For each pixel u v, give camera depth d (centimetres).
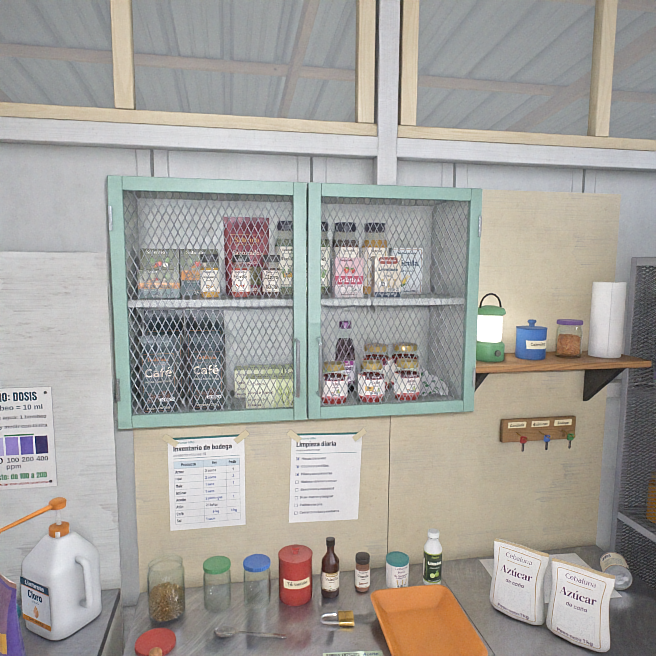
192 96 300.2
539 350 154.1
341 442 161.2
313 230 121.9
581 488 179.5
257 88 292.0
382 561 168.8
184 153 148.7
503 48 251.4
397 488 166.6
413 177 161.9
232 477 156.2
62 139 138.0
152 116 141.9
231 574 159.8
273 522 160.3
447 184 164.2
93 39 239.2
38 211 143.5
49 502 135.3
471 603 150.9
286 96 270.8
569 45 249.4
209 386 129.4
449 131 157.7
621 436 178.2
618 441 179.6
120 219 113.8
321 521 163.2
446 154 157.9
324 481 161.7
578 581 134.8
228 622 142.2
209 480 155.0
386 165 154.7
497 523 175.0
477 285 131.2
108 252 148.1
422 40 243.2
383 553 168.5
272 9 217.3
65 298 141.6
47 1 209.9
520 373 169.8
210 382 129.3
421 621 142.7
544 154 163.7
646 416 180.4
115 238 114.1
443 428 167.1
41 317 141.1
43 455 145.3
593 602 132.1
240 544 159.2
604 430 185.8
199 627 140.2
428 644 134.0
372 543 167.3
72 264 140.9
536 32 237.6
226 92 303.0
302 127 149.6
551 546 180.0
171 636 135.0
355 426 161.5
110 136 140.1
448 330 146.6
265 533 160.2
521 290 166.4
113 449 148.8
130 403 118.9
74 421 145.9
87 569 133.2
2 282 138.3
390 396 145.1
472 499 172.1
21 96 297.2
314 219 121.6
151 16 221.1
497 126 356.6
